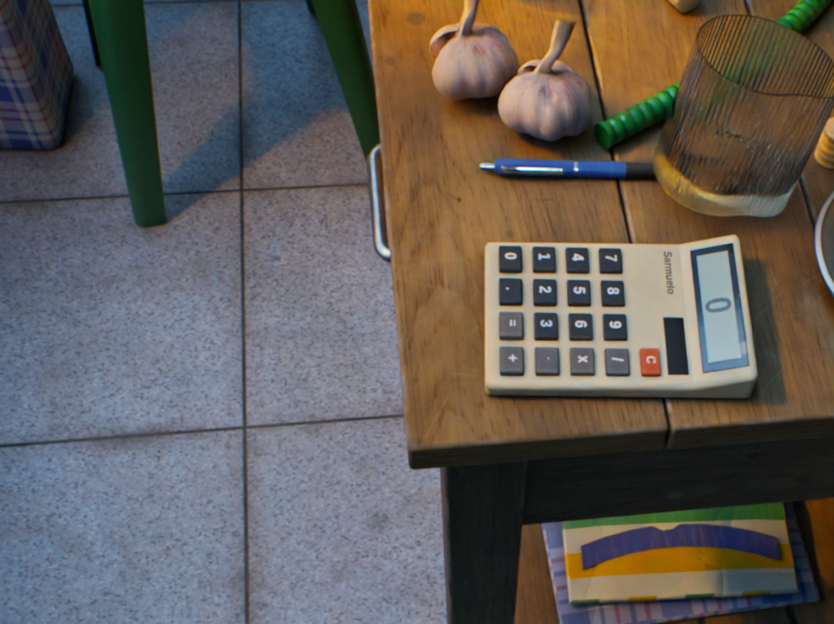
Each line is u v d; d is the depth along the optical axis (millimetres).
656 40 800
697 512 1213
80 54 1777
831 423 670
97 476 1441
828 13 826
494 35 736
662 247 696
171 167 1685
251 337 1556
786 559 1202
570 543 1191
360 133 1630
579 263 683
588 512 785
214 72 1780
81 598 1364
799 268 713
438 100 757
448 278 689
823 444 749
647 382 650
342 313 1585
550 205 722
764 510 1223
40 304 1555
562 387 647
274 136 1728
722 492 787
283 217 1657
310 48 1820
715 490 783
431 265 693
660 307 675
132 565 1388
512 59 741
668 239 716
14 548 1387
